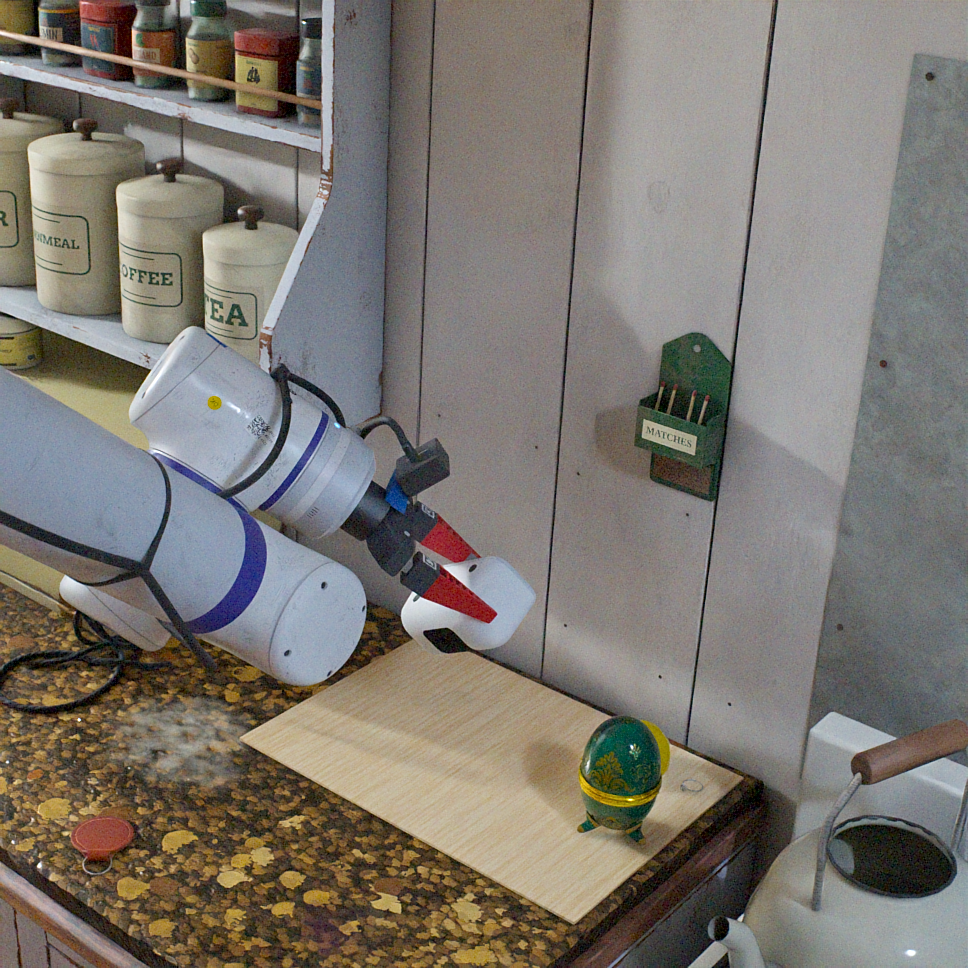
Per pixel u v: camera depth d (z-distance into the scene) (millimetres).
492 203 1526
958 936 1132
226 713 1586
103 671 1643
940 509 1327
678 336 1440
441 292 1601
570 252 1487
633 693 1605
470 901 1349
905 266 1280
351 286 1604
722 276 1392
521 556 1643
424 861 1394
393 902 1343
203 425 1307
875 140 1265
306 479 1333
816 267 1333
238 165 1728
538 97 1455
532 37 1439
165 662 1653
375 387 1683
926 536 1343
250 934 1298
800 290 1349
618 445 1521
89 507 1013
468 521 1675
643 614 1565
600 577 1585
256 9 1641
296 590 1189
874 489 1360
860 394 1343
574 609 1620
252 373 1332
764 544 1451
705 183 1374
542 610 1648
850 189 1292
